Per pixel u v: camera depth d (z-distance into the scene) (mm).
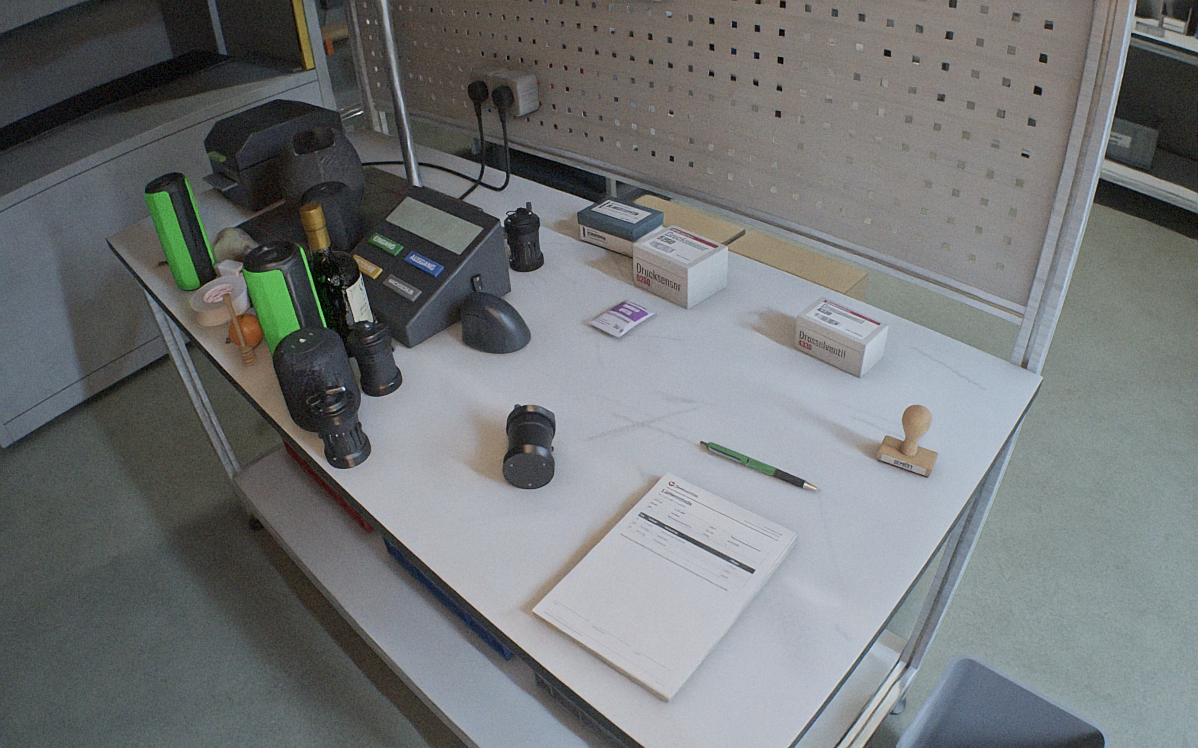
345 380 844
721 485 778
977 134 816
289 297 832
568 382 924
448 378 940
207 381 2478
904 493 754
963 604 1657
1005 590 1675
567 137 1308
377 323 897
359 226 1180
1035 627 1583
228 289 1115
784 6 4483
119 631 1644
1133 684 1425
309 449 844
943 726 1284
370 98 1697
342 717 1492
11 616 1652
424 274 1008
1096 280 2787
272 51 2757
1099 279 2793
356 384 874
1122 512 1829
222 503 2007
